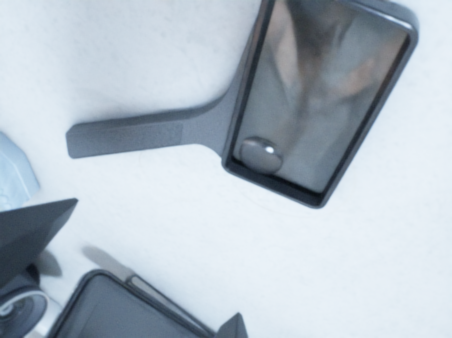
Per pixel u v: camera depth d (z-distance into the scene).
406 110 0.172
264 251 0.281
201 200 0.269
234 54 0.187
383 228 0.224
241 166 0.223
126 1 0.189
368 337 0.309
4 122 0.299
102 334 0.341
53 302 0.554
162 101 0.224
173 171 0.260
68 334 0.326
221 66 0.194
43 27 0.219
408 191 0.200
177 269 0.347
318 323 0.321
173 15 0.185
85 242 0.382
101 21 0.202
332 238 0.246
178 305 0.398
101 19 0.201
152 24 0.192
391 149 0.188
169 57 0.202
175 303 0.394
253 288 0.321
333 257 0.258
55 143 0.291
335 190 0.219
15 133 0.303
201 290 0.357
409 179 0.195
